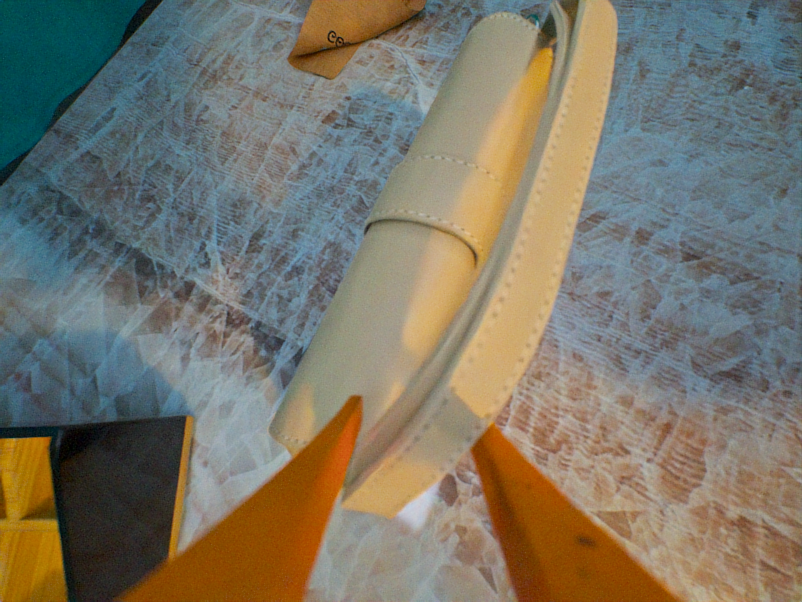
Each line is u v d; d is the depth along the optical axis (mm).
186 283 297
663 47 294
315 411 105
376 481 71
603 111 82
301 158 319
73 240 333
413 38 343
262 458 242
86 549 169
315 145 321
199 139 348
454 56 328
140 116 373
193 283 296
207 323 282
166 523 218
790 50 274
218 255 301
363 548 215
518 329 63
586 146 77
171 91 377
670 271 237
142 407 268
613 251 247
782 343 213
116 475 188
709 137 262
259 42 379
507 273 62
